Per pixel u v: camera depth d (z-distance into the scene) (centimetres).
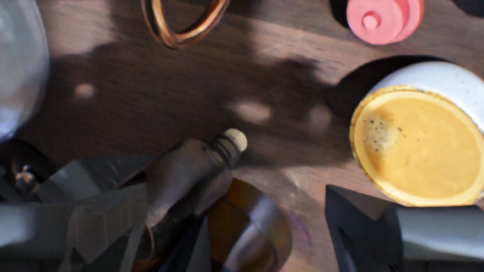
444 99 31.1
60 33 48.1
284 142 43.4
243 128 44.5
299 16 38.2
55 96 51.9
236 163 46.4
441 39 34.9
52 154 55.9
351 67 38.3
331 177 43.0
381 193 41.8
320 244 46.5
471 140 31.7
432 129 32.3
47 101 52.7
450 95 31.0
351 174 42.1
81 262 17.7
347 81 38.9
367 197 21.2
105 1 44.6
